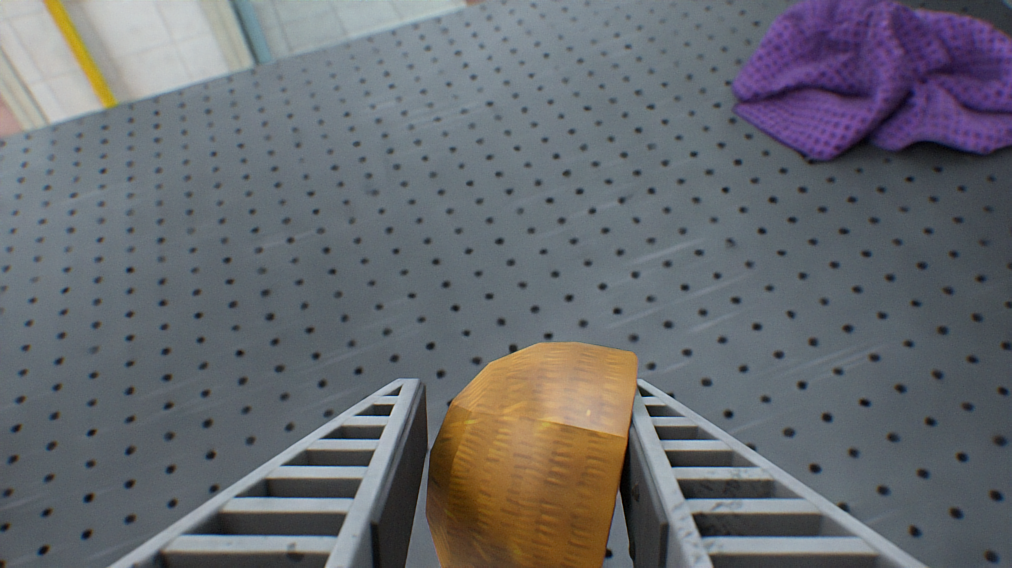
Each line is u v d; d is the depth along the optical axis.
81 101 1.882
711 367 0.491
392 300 0.563
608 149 0.655
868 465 0.434
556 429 0.127
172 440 0.500
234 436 0.497
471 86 0.746
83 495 0.479
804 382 0.476
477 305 0.550
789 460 0.441
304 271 0.595
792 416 0.461
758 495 0.109
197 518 0.097
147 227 0.654
